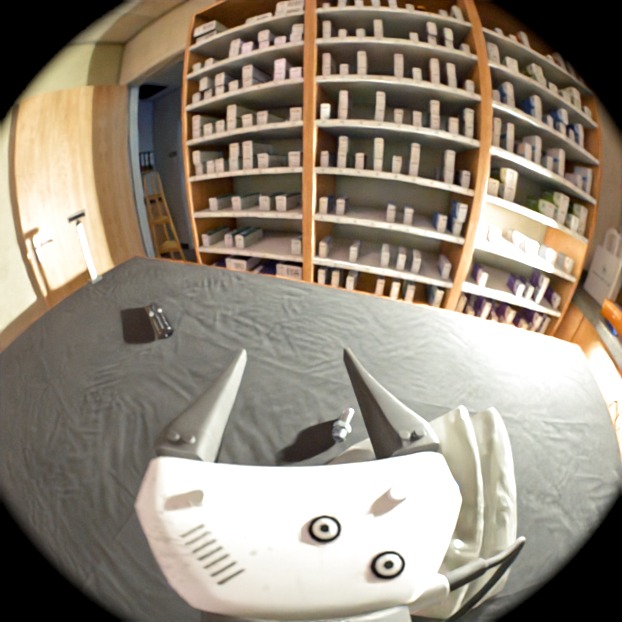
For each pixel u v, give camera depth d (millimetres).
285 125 604
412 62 441
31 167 462
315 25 353
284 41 426
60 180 716
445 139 506
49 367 347
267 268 1029
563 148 334
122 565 100
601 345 350
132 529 154
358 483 53
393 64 492
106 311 561
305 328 517
